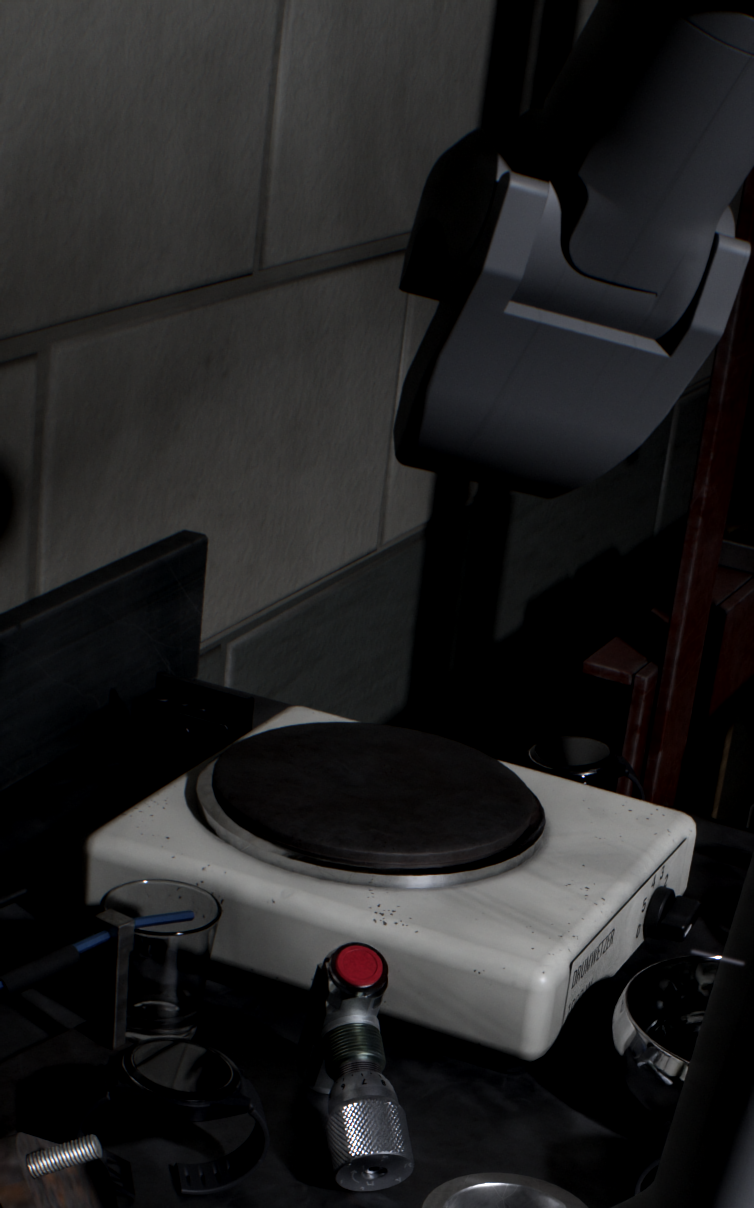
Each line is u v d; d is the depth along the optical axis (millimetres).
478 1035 950
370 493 1507
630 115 611
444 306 675
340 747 1061
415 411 702
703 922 1123
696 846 1188
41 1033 940
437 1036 986
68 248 1061
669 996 980
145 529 1230
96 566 1192
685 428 2166
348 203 1328
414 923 947
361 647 1581
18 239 1018
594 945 972
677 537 2261
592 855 1032
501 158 647
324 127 1265
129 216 1103
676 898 1053
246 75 1162
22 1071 890
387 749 1067
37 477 1113
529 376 689
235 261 1224
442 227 687
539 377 690
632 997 953
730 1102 558
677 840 1070
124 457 1181
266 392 1313
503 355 680
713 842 1188
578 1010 980
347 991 867
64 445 1120
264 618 1423
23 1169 661
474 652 1808
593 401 702
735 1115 559
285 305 1298
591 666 1369
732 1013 544
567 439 717
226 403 1270
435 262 730
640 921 1037
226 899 964
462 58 1408
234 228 1210
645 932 1047
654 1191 605
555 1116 943
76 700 1179
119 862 976
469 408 700
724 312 676
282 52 1191
